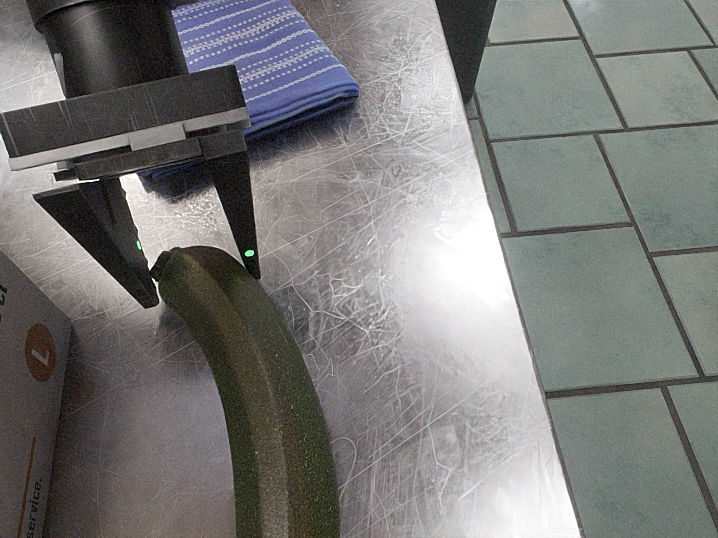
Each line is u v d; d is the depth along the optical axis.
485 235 0.357
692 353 1.294
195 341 0.321
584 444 1.185
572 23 1.936
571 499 0.274
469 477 0.279
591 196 1.536
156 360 0.315
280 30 0.449
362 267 0.345
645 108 1.711
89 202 0.249
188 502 0.275
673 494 1.131
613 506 1.121
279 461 0.239
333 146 0.399
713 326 1.325
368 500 0.274
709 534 1.092
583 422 1.210
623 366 1.275
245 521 0.237
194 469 0.284
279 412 0.251
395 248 0.352
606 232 1.471
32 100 0.429
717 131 1.657
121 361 0.315
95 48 0.236
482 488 0.277
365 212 0.368
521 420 0.294
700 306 1.353
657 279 1.399
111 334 0.324
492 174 1.583
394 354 0.315
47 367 0.293
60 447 0.290
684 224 1.482
